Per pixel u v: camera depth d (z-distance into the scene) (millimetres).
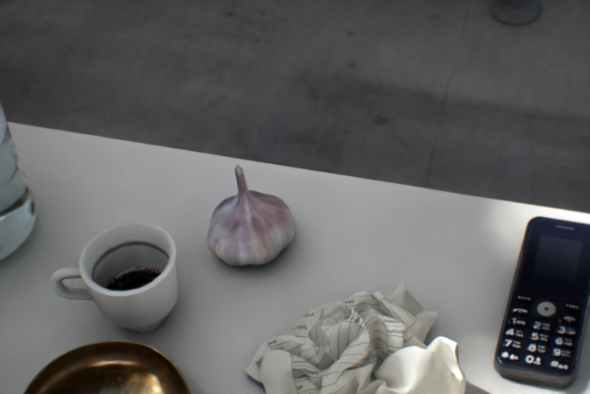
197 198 950
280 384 813
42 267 920
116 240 867
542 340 822
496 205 918
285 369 813
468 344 842
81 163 985
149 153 985
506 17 2168
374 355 814
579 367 822
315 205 934
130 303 830
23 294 905
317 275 891
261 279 894
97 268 864
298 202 938
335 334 794
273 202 890
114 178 971
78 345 871
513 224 905
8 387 854
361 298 812
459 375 797
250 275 897
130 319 845
